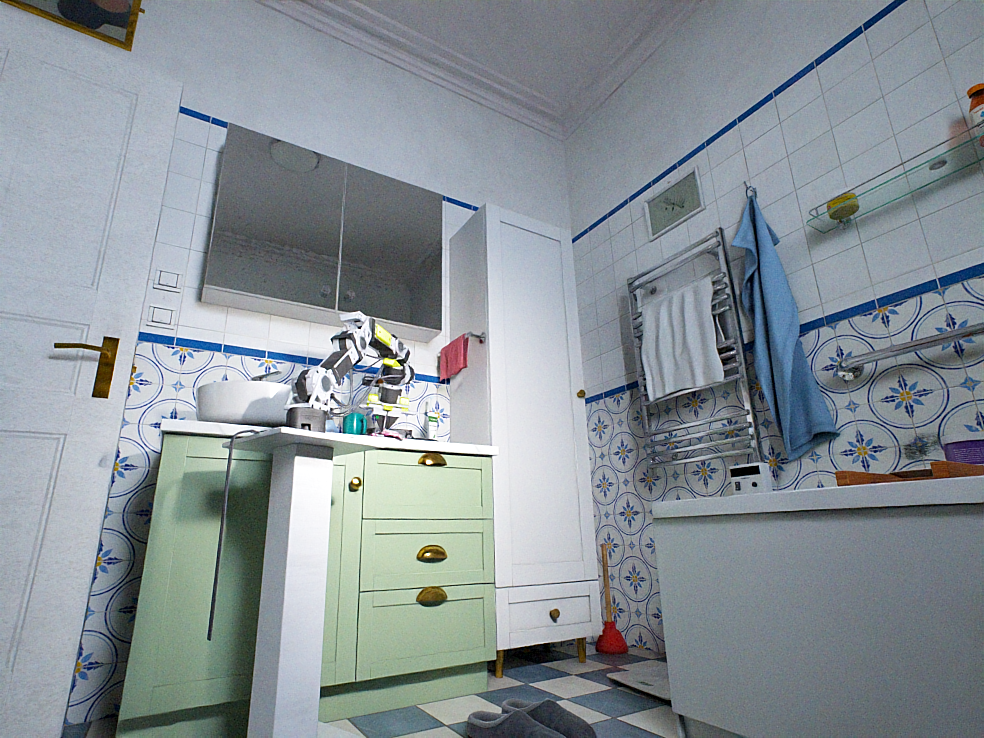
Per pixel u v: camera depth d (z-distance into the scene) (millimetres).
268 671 1047
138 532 1589
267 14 2319
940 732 815
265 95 2209
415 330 2147
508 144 2911
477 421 2041
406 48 2607
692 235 2225
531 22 2531
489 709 1451
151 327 1753
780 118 1939
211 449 1348
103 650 1479
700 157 2240
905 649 863
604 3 2447
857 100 1712
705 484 2016
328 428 1853
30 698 1271
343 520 1474
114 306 1574
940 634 828
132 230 1654
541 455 2040
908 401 1483
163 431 1295
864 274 1624
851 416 1604
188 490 1305
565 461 2094
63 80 1675
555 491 2029
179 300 1819
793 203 1853
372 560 1486
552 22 2533
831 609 962
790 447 1731
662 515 1308
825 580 977
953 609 819
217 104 2088
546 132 3089
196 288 1859
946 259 1452
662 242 2368
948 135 1488
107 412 1496
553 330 2246
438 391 2261
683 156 2334
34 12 1822
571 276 2381
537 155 3014
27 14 1819
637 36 2569
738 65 2141
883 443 1522
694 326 2027
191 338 1808
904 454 1474
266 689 1039
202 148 2001
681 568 1252
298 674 1055
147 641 1181
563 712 1228
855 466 1576
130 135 1726
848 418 1610
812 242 1777
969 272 1403
